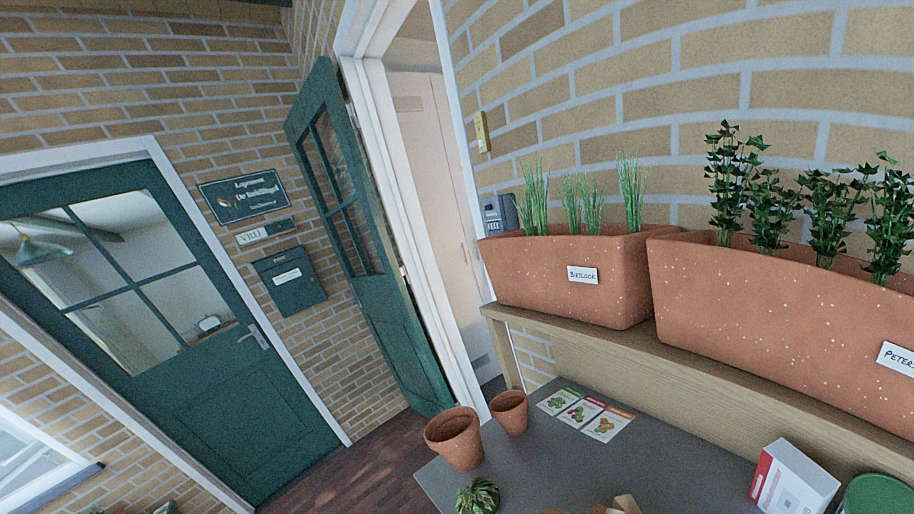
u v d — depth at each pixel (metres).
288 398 1.487
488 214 0.603
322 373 1.577
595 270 0.388
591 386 0.814
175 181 0.564
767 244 0.312
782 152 0.303
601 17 0.263
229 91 0.554
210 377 1.031
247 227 0.885
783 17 0.192
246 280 0.988
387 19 0.451
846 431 0.302
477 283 1.977
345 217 1.038
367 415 1.982
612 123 0.379
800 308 0.277
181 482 0.974
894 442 0.289
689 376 0.385
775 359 0.333
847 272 0.337
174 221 0.648
